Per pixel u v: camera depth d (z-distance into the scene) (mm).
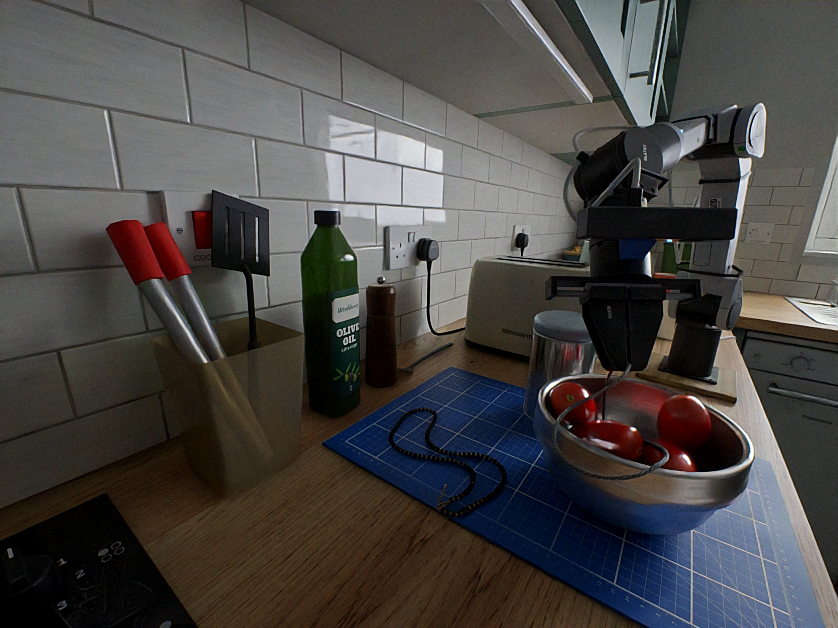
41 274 320
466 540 312
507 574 283
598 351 377
